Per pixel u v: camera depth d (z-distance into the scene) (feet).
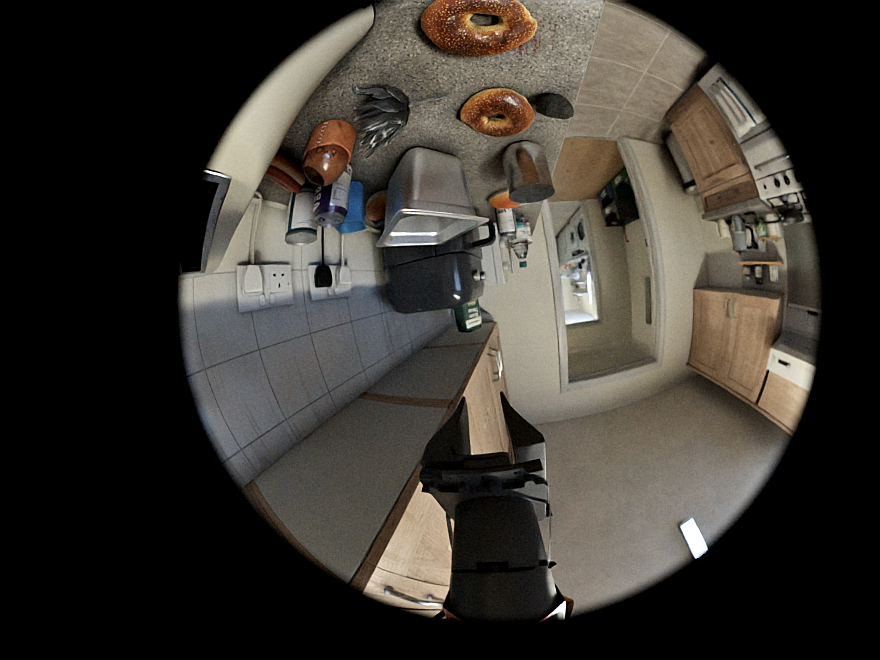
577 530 1.353
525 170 0.919
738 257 2.266
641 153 3.492
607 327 9.456
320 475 0.403
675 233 3.683
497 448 2.325
